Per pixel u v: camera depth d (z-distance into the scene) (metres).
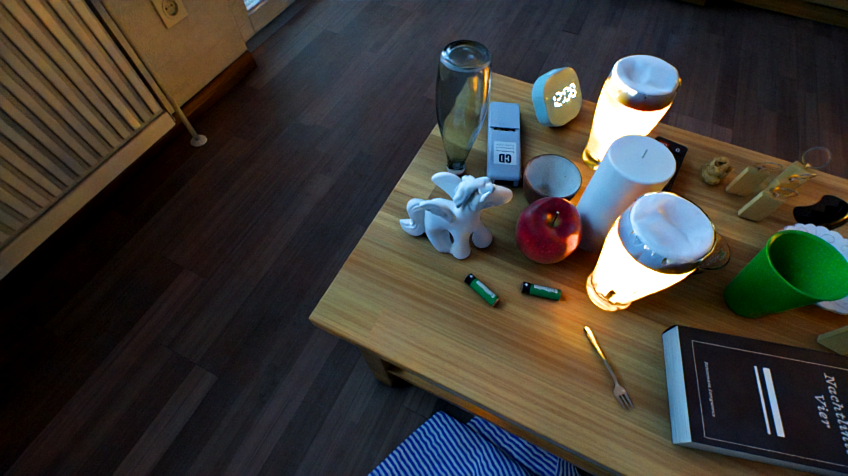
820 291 0.430
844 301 0.483
